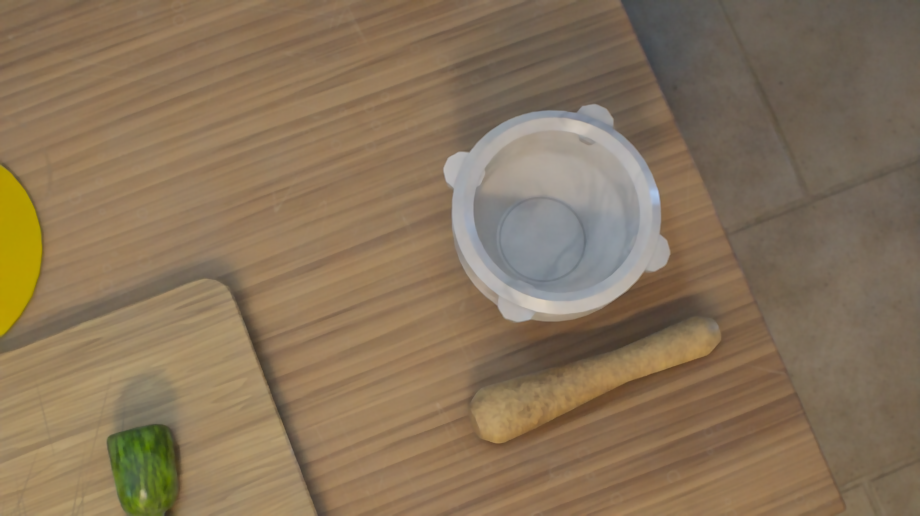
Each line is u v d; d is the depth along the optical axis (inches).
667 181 37.91
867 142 76.18
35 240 37.06
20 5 38.48
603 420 36.65
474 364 36.86
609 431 36.60
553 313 33.19
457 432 36.52
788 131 76.18
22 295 36.77
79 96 38.01
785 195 75.48
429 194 37.69
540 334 37.04
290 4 38.63
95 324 36.05
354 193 37.66
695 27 77.19
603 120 34.16
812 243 74.99
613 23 38.73
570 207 36.50
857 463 72.81
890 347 74.01
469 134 38.03
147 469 33.66
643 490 36.33
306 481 36.20
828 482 36.47
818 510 36.33
